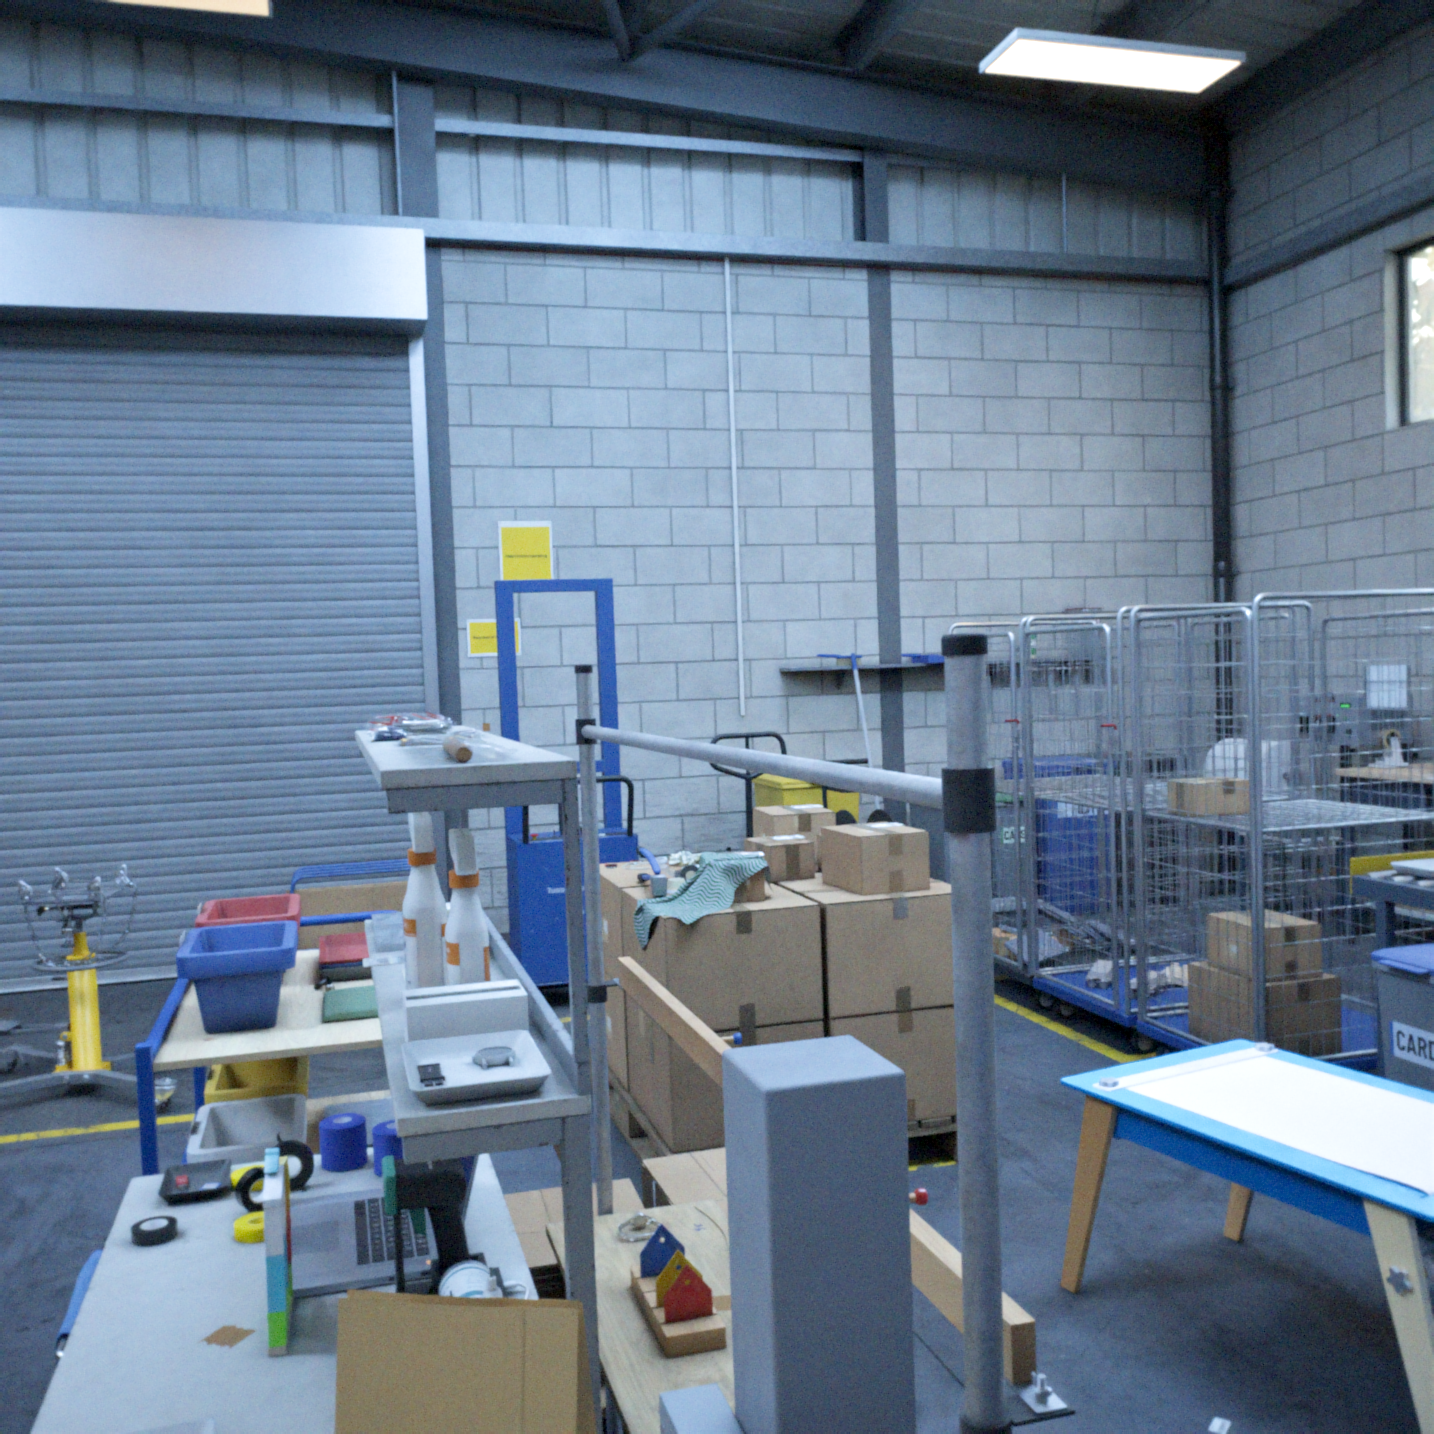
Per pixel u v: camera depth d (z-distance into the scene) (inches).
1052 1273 131.05
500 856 299.95
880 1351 28.17
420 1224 64.65
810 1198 27.62
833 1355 27.88
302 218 280.03
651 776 308.74
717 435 310.11
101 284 259.30
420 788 46.85
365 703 288.69
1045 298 331.65
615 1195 114.18
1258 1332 118.25
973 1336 37.25
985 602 330.16
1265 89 321.55
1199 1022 184.45
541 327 298.25
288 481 282.80
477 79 288.33
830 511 318.31
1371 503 299.33
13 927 271.48
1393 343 294.01
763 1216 27.72
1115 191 344.66
